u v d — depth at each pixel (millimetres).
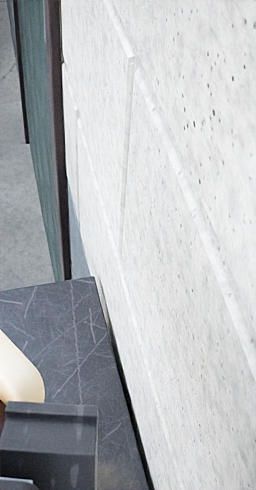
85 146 563
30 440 141
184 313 290
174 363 328
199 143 227
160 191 299
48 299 587
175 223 281
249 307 203
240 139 186
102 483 475
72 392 527
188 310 282
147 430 466
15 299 585
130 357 492
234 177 197
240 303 219
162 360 359
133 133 339
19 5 1423
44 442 141
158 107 288
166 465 407
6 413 150
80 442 142
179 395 328
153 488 486
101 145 466
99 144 476
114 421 511
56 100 694
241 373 219
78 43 502
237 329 218
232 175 198
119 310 510
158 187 302
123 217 432
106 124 427
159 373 376
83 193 634
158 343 363
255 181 180
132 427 510
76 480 140
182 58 228
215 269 234
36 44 994
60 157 773
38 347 554
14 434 143
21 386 224
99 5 377
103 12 367
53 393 525
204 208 246
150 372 420
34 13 945
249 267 197
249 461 222
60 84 676
